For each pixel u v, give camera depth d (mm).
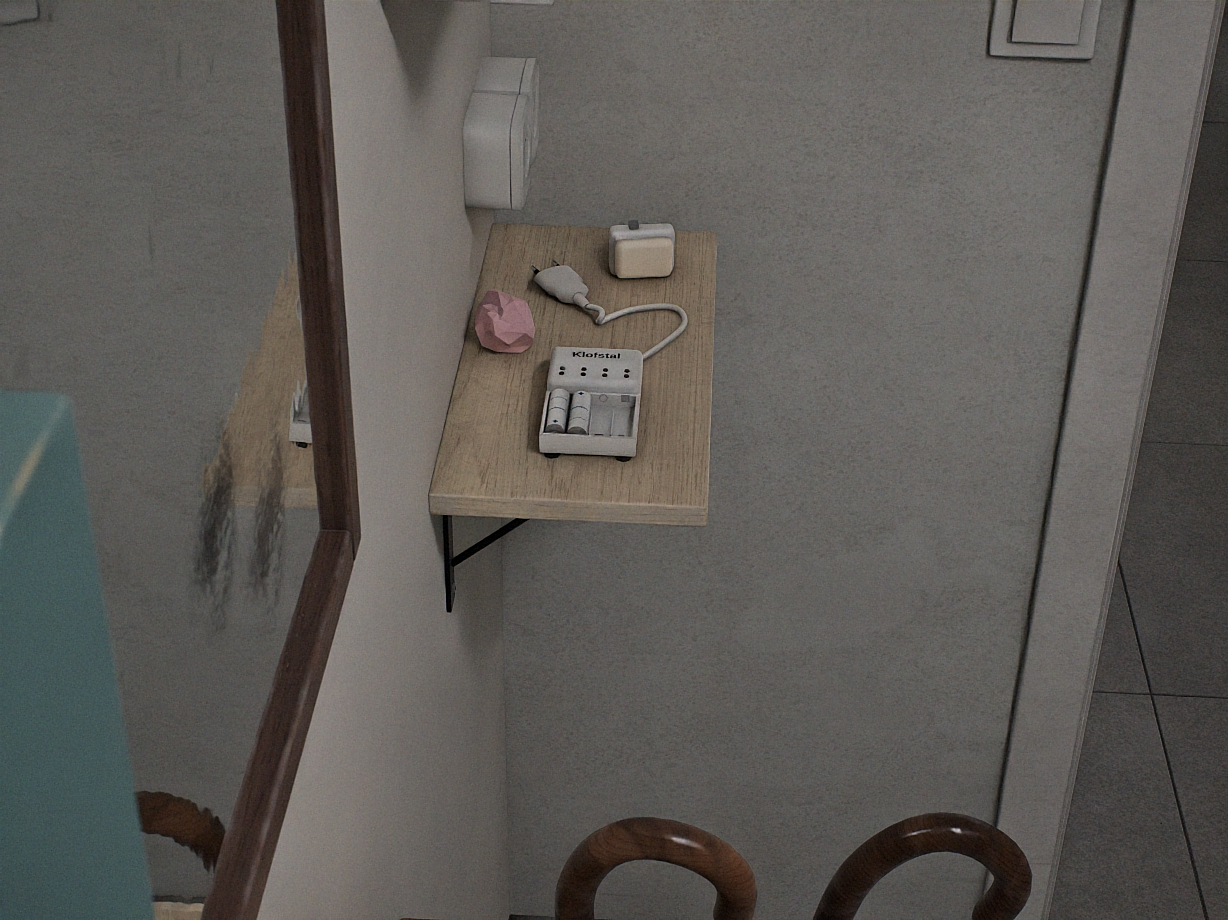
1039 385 1780
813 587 1920
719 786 2070
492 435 1428
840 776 2053
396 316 1192
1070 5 1567
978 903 1294
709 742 2037
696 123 1658
